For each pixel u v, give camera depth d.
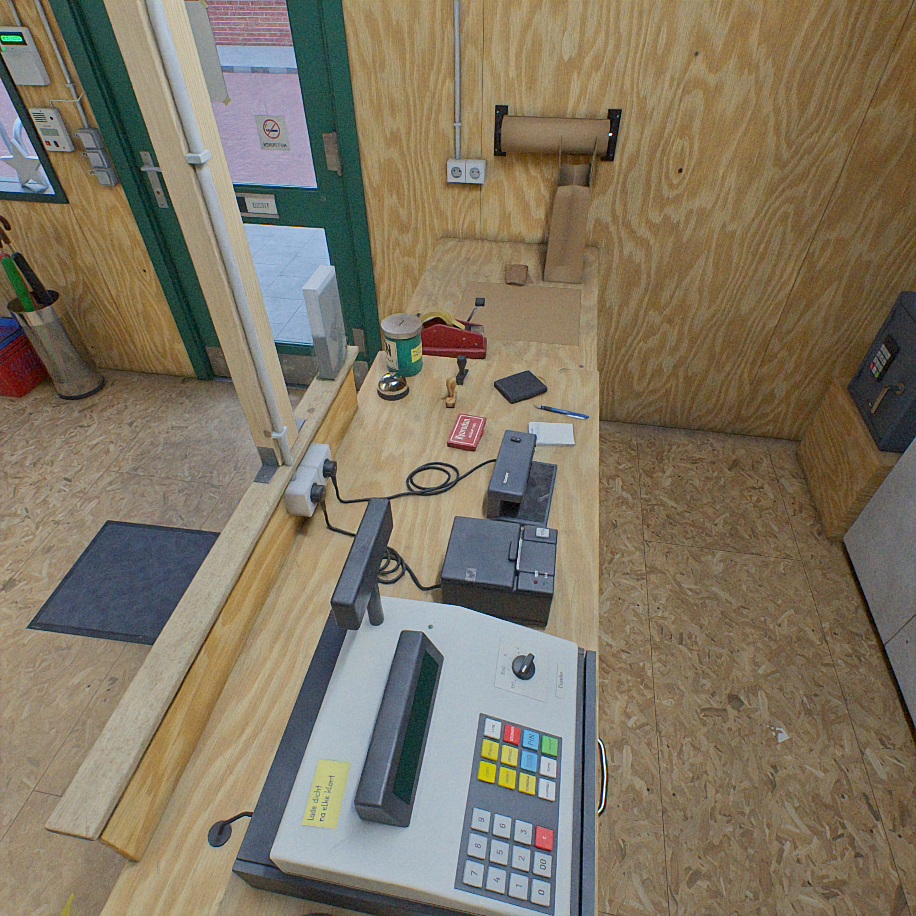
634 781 1.664
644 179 2.060
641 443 2.705
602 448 2.682
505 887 0.633
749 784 1.656
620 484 2.515
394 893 0.646
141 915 0.736
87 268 2.743
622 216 2.159
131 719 0.739
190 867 0.773
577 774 0.759
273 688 0.949
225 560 0.917
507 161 2.098
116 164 2.353
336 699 0.757
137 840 0.765
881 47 1.706
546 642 0.852
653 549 2.261
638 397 2.697
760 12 1.700
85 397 2.990
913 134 1.835
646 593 2.117
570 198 1.877
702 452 2.657
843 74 1.764
